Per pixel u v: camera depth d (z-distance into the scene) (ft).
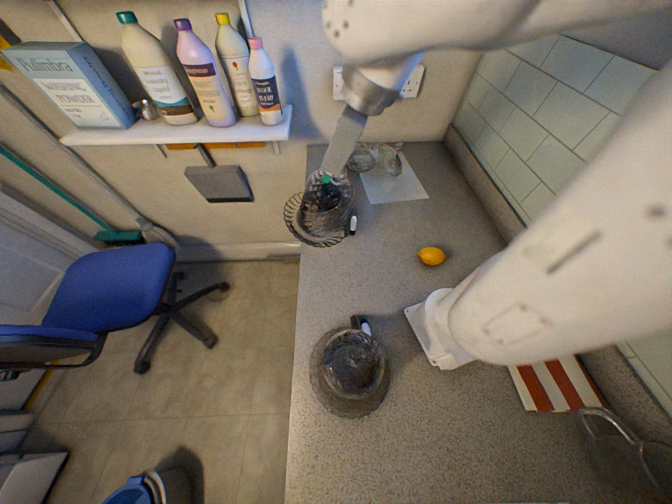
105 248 4.965
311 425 1.275
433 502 1.097
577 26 0.458
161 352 4.251
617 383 1.270
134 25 1.758
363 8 0.528
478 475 1.149
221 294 4.936
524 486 1.126
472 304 0.640
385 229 2.136
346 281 1.813
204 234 4.694
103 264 3.284
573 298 0.403
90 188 3.610
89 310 2.880
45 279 4.124
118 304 2.927
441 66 2.386
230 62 2.039
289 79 2.441
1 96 2.390
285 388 3.872
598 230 0.333
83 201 3.837
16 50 1.788
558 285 0.411
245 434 3.520
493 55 2.142
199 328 4.504
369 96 0.807
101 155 3.135
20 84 2.431
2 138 2.911
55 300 2.999
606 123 1.303
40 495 3.053
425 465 1.173
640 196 0.290
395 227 2.149
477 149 2.397
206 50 1.836
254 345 4.295
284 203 4.003
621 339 0.417
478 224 2.155
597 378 1.362
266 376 3.984
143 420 3.649
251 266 5.355
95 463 3.362
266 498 3.116
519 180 1.888
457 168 2.689
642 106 0.338
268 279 5.139
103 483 3.237
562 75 1.533
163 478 2.885
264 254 5.295
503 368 1.430
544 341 0.509
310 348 1.516
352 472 1.161
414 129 2.944
